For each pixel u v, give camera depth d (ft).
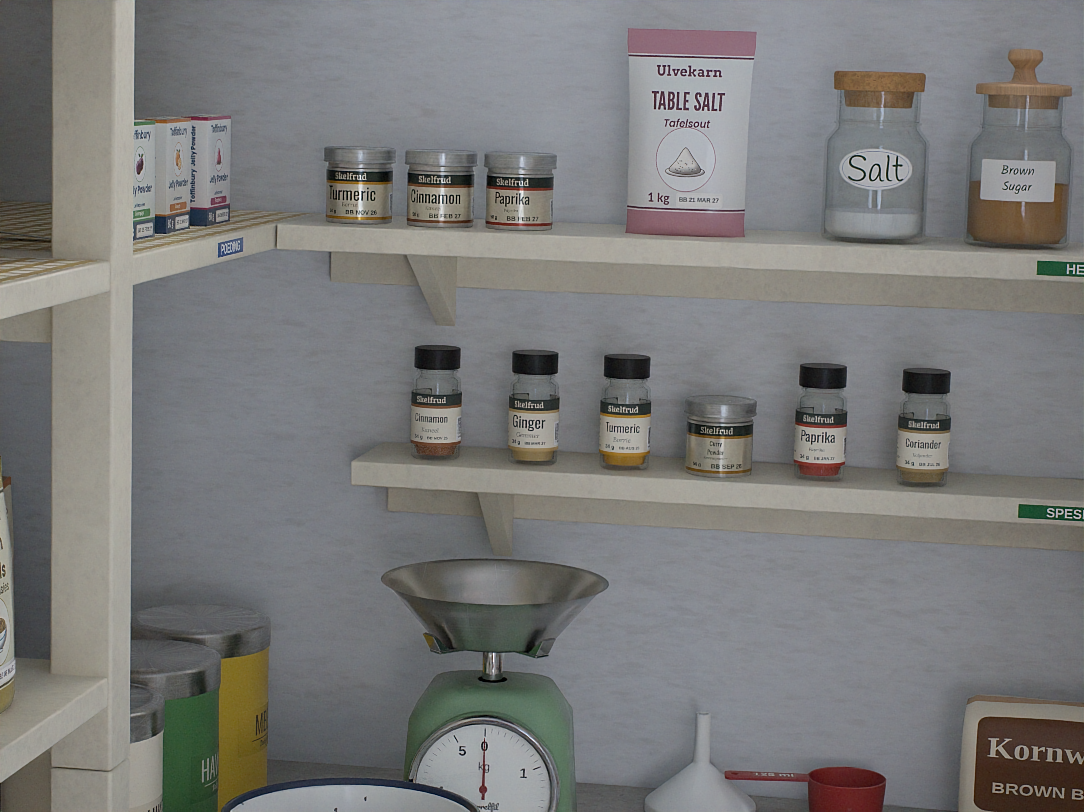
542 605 6.859
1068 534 7.637
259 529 8.142
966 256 7.110
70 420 6.141
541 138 7.834
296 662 8.176
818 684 7.899
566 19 7.776
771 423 7.823
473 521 8.020
